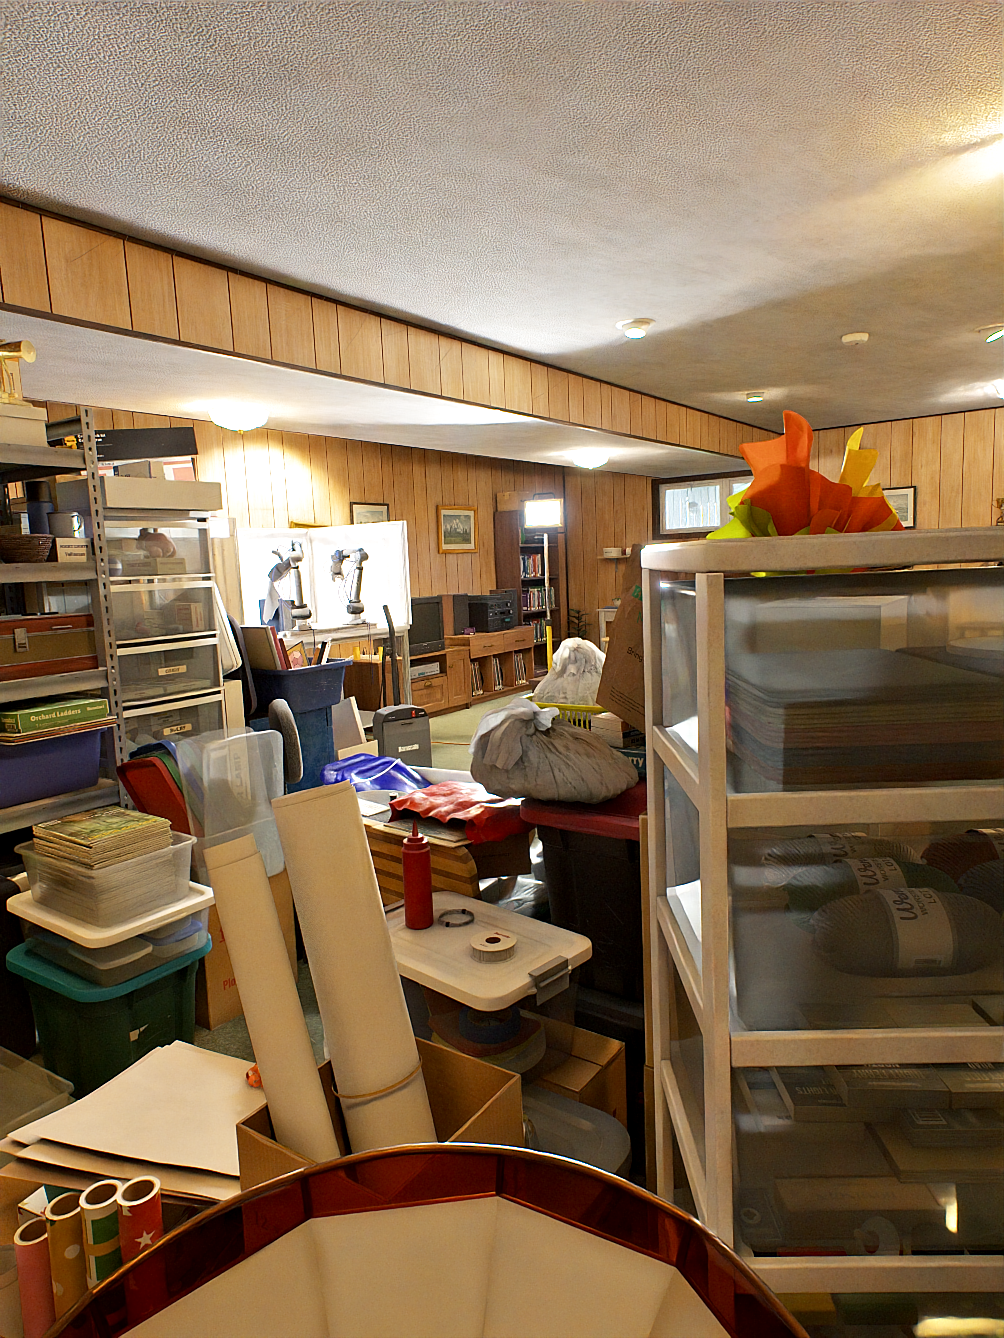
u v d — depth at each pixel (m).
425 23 1.798
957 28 1.910
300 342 3.456
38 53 1.855
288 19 1.769
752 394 6.091
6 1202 1.254
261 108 2.098
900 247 3.281
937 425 7.625
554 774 1.760
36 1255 1.060
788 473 1.222
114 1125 1.166
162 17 1.749
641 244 3.112
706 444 6.909
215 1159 1.076
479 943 1.519
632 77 2.032
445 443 5.754
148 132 2.192
